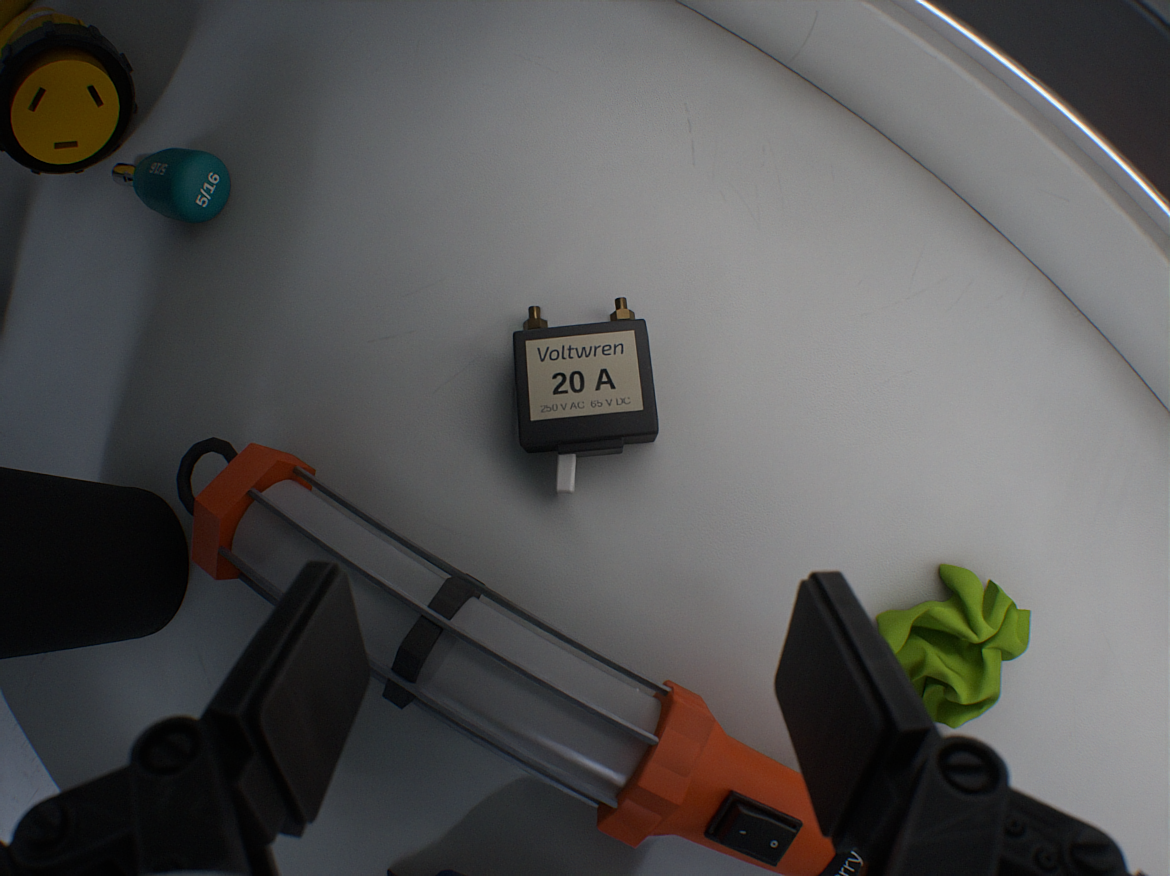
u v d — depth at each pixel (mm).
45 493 159
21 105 205
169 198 224
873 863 67
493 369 233
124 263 258
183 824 52
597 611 214
